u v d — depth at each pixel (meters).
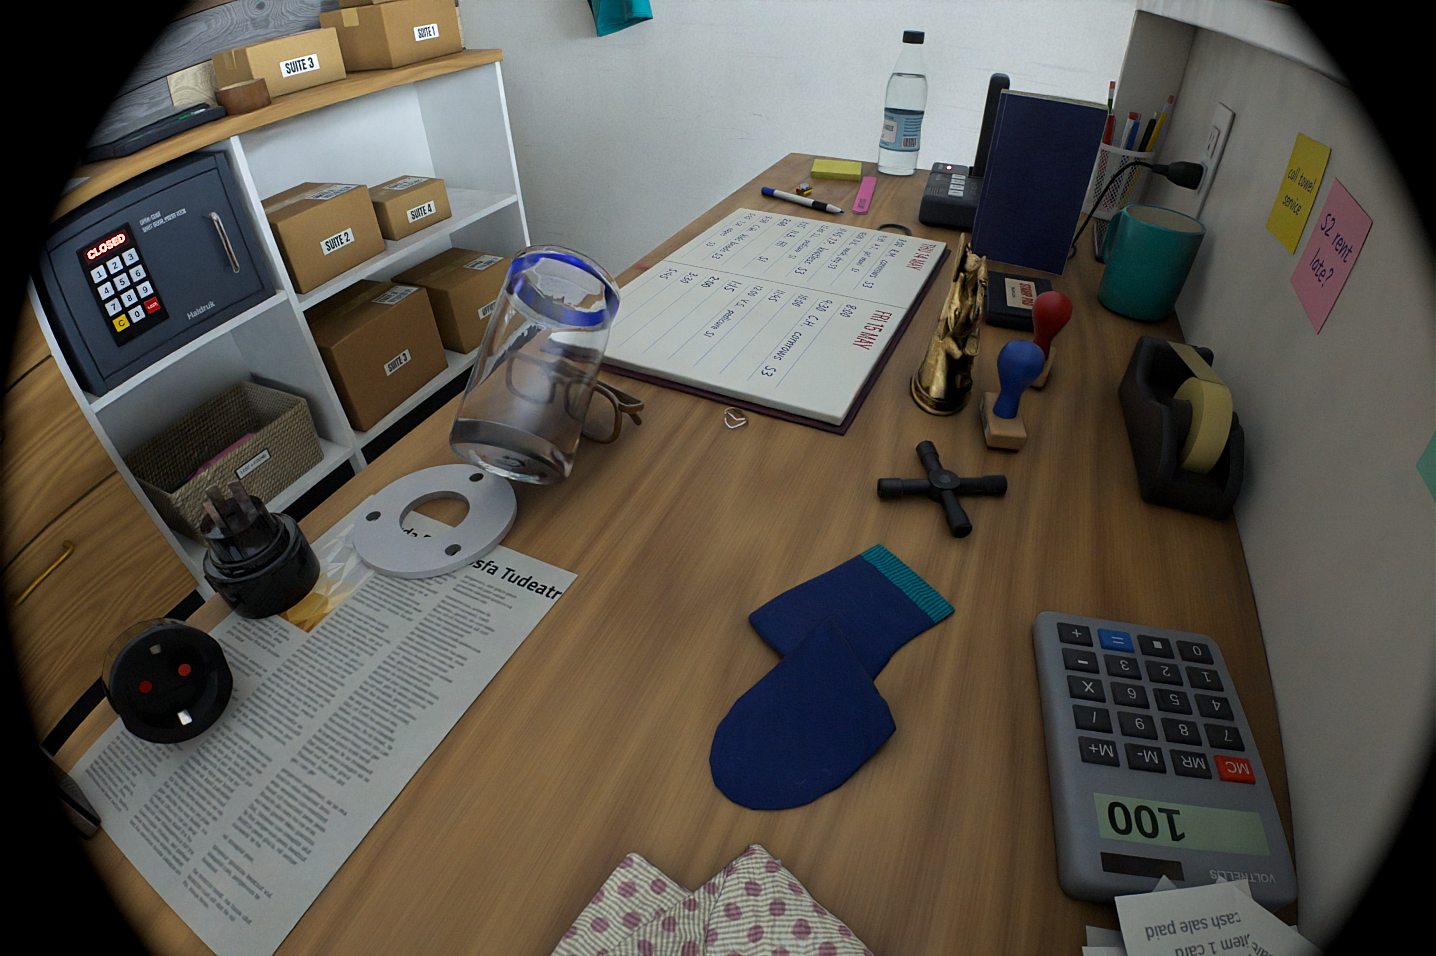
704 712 0.305
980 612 0.350
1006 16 1.322
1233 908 0.204
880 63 1.486
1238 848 0.233
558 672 0.320
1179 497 0.406
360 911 0.233
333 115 1.497
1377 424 0.272
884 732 0.288
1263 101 0.483
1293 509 0.339
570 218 2.098
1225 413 0.385
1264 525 0.369
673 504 0.414
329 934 0.226
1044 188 0.660
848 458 0.451
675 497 0.419
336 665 0.318
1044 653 0.315
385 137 1.663
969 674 0.321
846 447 0.461
